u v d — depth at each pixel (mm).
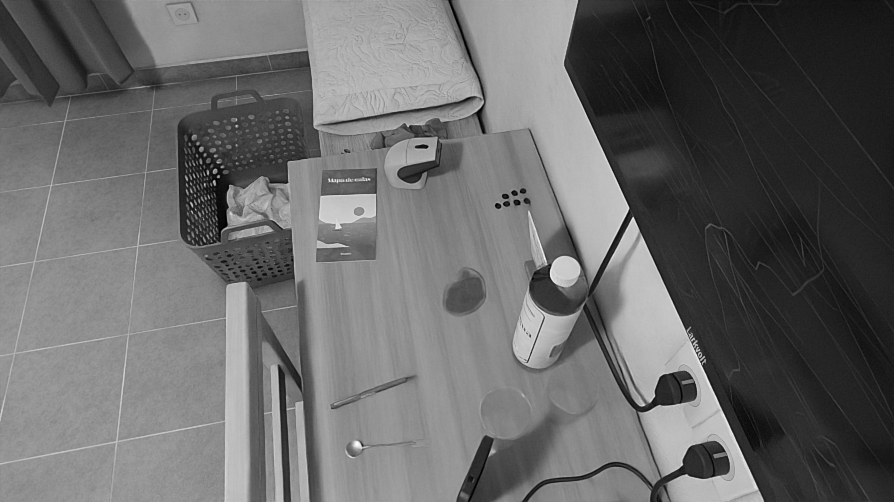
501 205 1065
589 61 588
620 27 510
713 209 415
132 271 1832
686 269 465
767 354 381
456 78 1531
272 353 951
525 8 1082
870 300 292
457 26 1670
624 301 846
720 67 381
